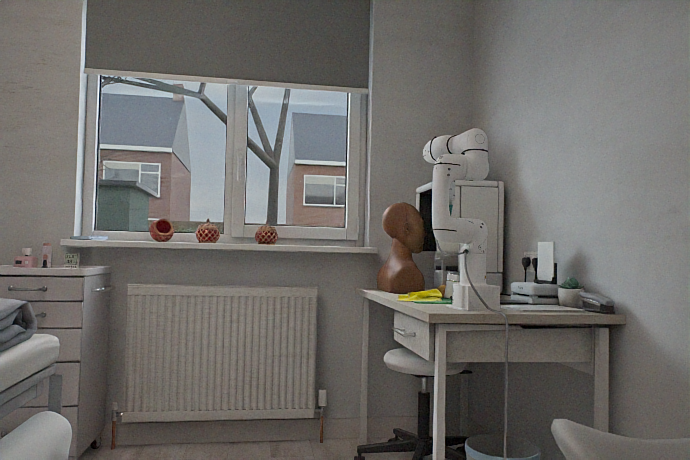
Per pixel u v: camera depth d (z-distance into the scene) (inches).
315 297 105.77
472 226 68.01
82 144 106.38
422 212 107.42
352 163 114.93
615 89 69.40
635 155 65.35
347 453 101.24
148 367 100.89
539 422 85.30
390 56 113.45
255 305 104.15
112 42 104.39
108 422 103.05
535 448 74.73
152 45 105.51
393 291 93.89
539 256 80.17
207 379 102.40
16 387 45.26
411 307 69.31
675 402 58.16
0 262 100.96
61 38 103.67
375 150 112.41
